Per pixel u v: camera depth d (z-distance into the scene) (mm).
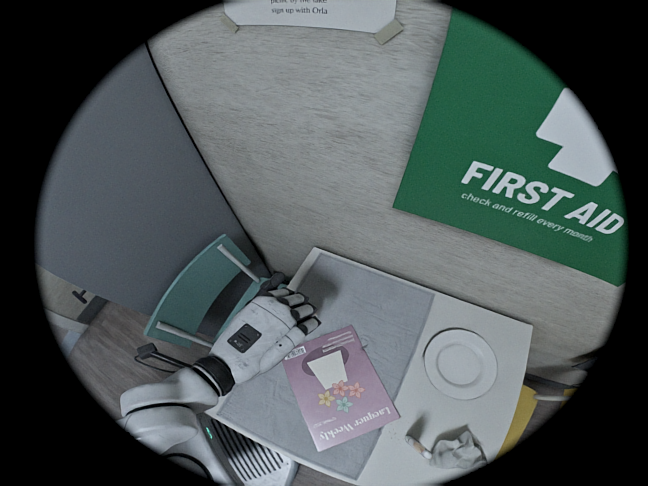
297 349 656
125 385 1195
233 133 525
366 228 633
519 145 203
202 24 317
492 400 581
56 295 1119
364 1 230
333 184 539
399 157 410
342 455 523
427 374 610
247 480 796
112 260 530
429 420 564
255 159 575
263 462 844
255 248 1159
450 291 736
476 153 229
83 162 390
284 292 458
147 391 250
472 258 558
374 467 506
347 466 509
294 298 438
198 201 710
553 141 185
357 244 724
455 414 568
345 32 273
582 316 552
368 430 549
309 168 526
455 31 150
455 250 559
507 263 519
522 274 527
